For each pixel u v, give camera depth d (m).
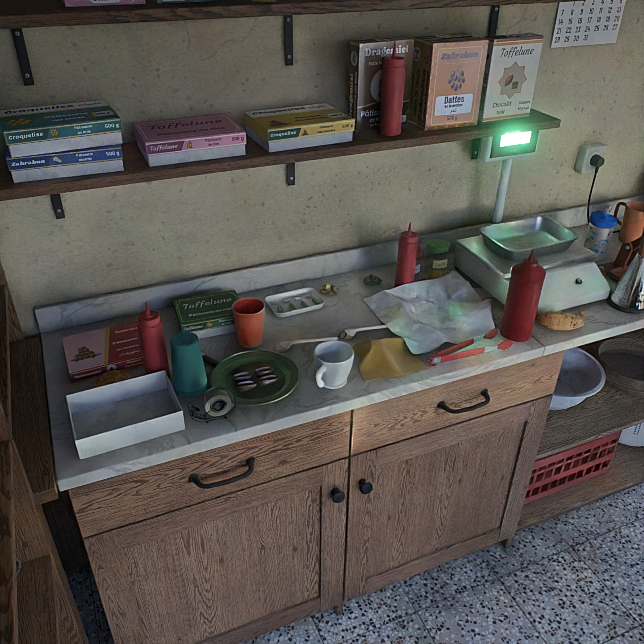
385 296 1.733
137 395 1.402
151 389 1.411
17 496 1.127
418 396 1.517
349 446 1.527
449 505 1.832
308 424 1.417
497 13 1.666
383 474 1.633
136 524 1.364
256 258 1.768
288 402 1.391
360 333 1.620
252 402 1.364
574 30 1.792
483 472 1.814
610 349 2.342
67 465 1.228
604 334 1.652
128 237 1.590
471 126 1.600
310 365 1.504
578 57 1.853
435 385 1.487
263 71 1.512
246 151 1.418
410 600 1.965
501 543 2.139
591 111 1.977
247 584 1.643
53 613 1.121
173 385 1.408
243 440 1.362
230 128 1.385
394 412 1.512
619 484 2.236
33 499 1.155
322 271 1.854
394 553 1.847
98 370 1.453
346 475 1.562
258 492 1.466
